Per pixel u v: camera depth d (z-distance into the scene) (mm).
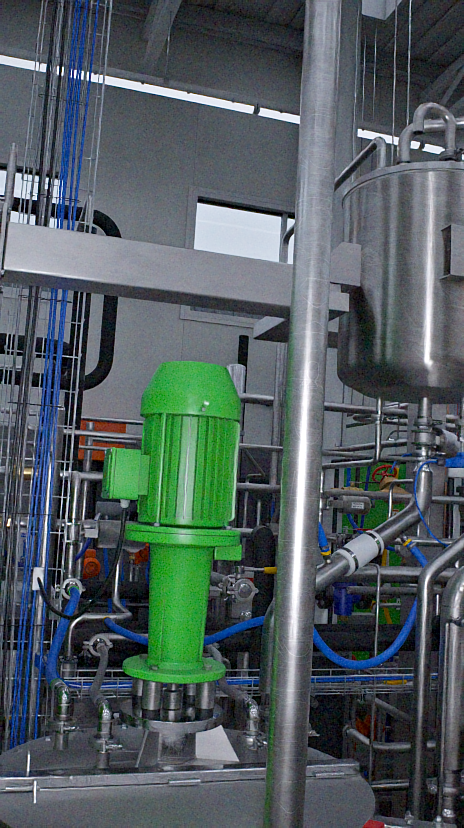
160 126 7305
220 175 7439
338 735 4509
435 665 3176
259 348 7398
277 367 3162
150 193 7218
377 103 8028
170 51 7403
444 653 1754
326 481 5038
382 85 8067
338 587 3139
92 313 6960
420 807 1891
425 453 2150
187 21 7157
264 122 7627
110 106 7179
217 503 1645
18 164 6869
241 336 7207
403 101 8125
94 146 7100
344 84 5338
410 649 2816
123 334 7026
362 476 6957
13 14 6985
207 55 7513
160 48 6684
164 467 1637
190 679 1573
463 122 2333
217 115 7486
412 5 7017
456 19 7174
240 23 7278
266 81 7674
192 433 1636
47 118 2259
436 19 7197
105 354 3664
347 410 3390
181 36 7451
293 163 7679
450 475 2126
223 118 7502
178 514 1617
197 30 7474
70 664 2337
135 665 1631
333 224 5254
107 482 1632
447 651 1753
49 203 2238
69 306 6905
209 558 1673
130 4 6971
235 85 7571
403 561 3165
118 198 7124
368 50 7666
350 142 5287
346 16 5398
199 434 1624
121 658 6649
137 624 2717
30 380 2181
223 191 7421
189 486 1624
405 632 1961
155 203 7224
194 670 1618
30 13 7033
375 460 2226
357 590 2785
